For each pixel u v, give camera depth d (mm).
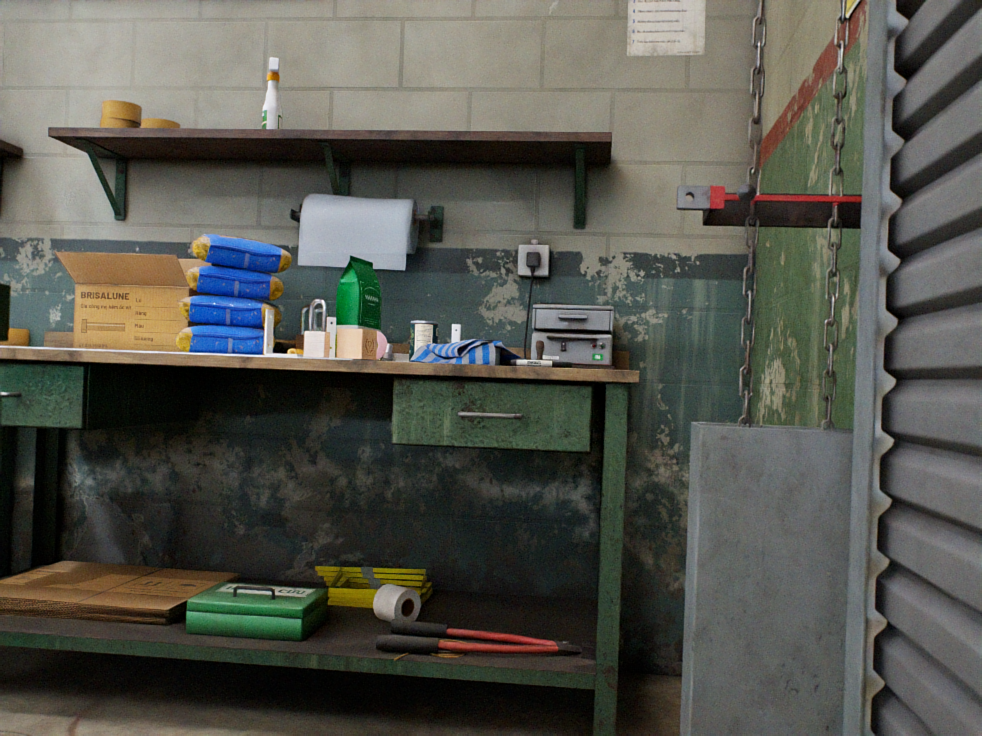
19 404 2012
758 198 1281
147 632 2041
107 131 2441
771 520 1255
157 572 2455
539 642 2019
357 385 2579
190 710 2122
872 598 1164
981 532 858
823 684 1245
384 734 2025
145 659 2476
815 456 1249
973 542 890
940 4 996
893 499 1131
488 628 2178
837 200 1269
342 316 2233
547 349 2276
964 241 939
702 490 1265
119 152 2618
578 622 2263
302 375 2596
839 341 1587
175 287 2324
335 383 2585
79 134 2450
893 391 1128
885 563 1163
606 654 1866
